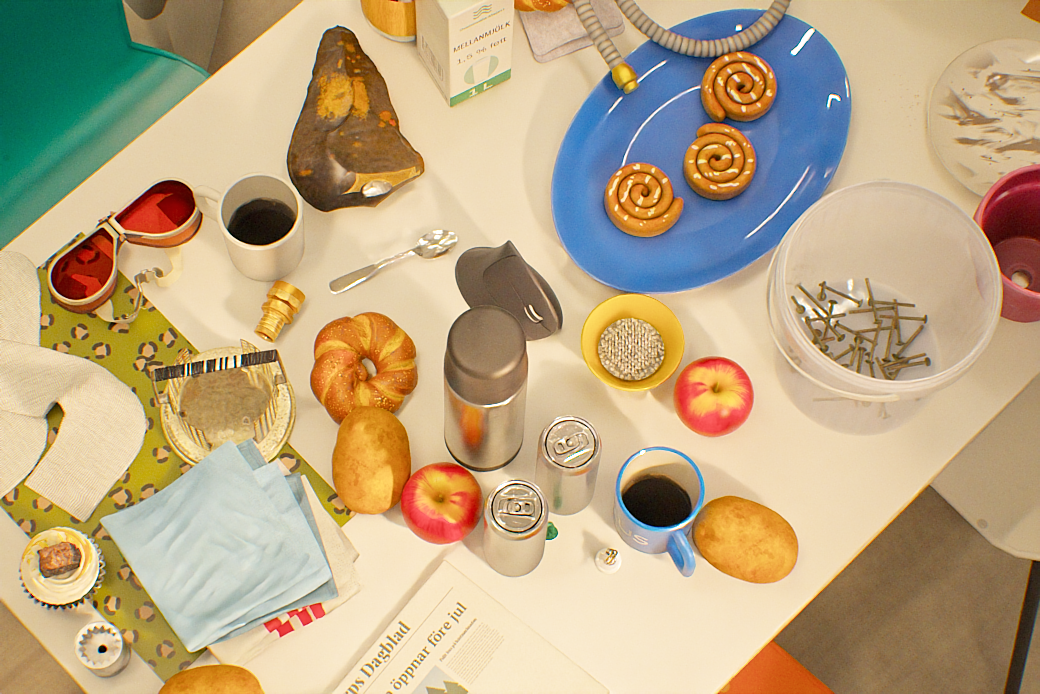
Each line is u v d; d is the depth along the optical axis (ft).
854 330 7.626
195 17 10.057
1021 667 9.230
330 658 7.278
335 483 7.334
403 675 7.241
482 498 7.312
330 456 7.502
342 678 7.257
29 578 7.145
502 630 7.295
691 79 7.953
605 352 7.551
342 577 7.325
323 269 7.721
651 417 7.566
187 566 7.299
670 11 8.070
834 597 9.837
